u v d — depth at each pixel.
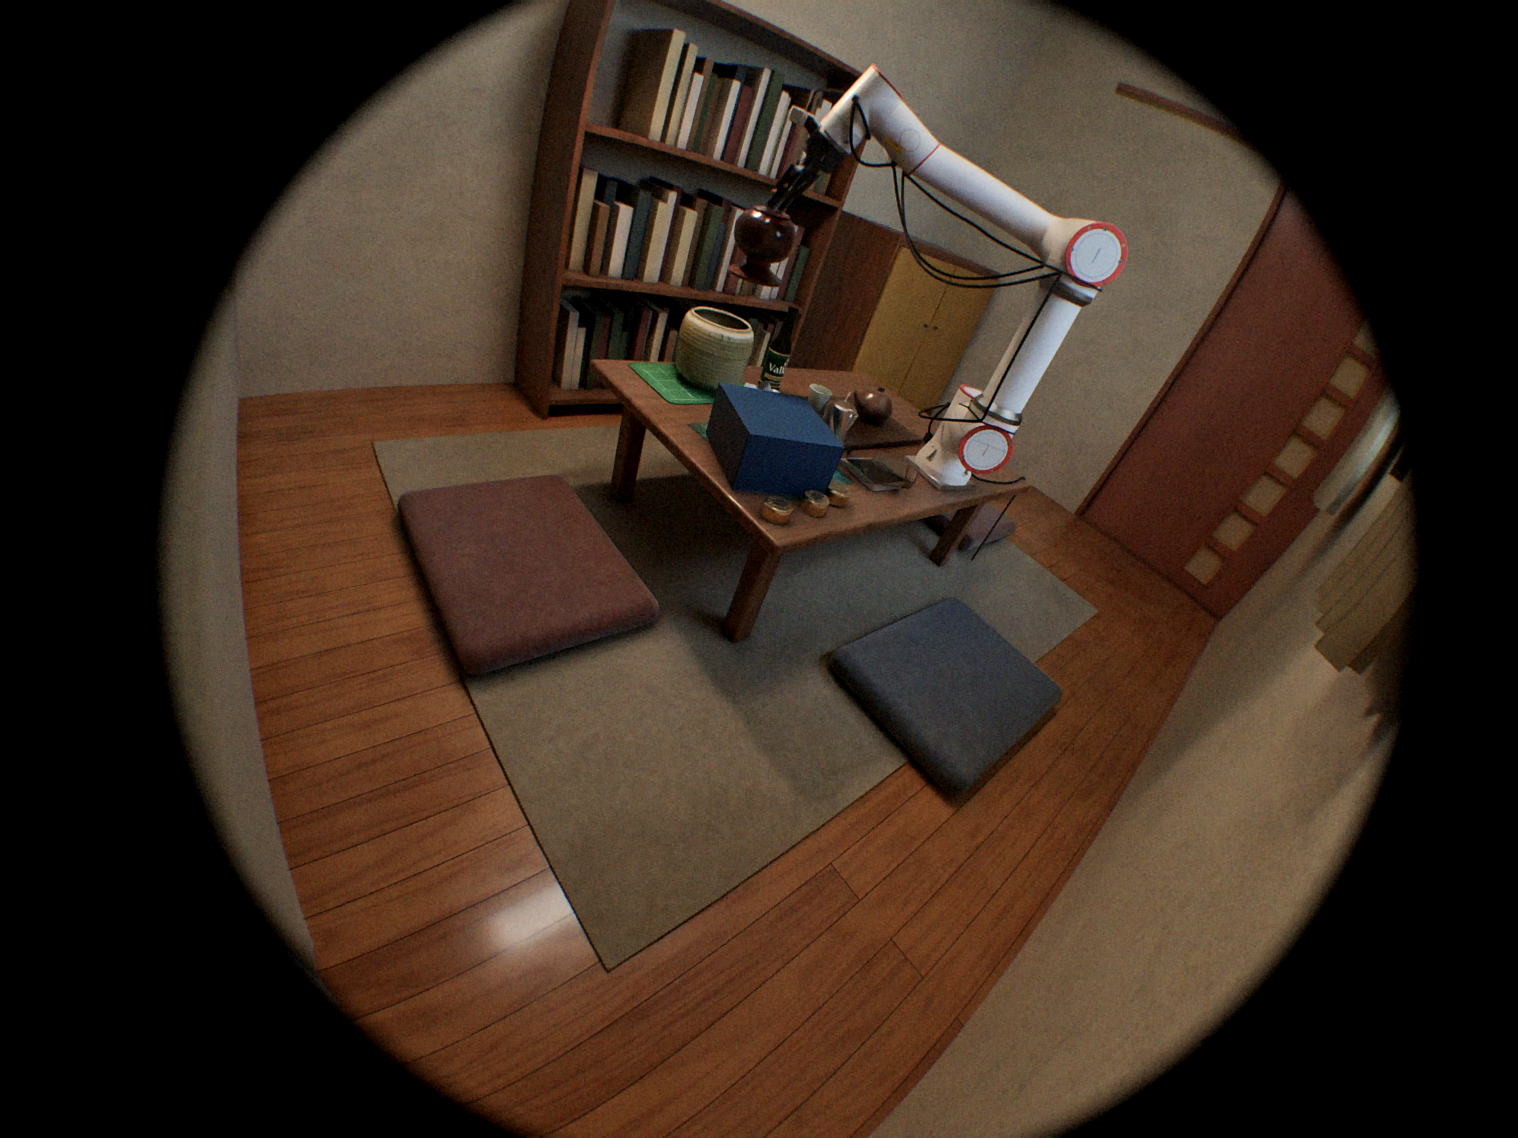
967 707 1.210
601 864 0.783
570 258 1.526
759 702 1.119
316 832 0.672
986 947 0.868
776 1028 0.690
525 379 1.757
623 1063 0.603
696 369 1.292
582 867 0.770
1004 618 1.677
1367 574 0.457
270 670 0.816
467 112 1.244
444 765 0.819
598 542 1.236
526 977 0.643
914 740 1.107
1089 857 1.033
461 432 1.521
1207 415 2.177
